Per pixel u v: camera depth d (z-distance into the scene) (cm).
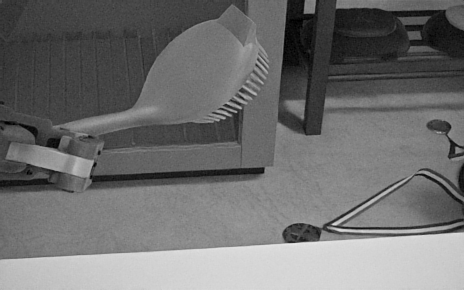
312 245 89.1
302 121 218.0
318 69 202.2
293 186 202.1
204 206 197.0
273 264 87.2
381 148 211.8
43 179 199.3
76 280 85.2
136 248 187.8
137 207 196.3
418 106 223.2
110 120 57.7
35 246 187.5
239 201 198.3
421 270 87.1
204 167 196.5
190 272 86.3
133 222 193.1
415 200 199.8
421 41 217.5
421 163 208.4
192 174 202.7
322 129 216.1
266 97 185.7
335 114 220.2
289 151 210.3
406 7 230.9
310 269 86.9
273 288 85.1
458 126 218.2
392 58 211.0
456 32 211.8
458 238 90.2
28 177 50.8
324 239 190.9
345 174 205.2
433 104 223.9
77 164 46.5
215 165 196.5
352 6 229.2
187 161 194.9
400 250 88.9
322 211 196.8
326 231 192.6
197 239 190.1
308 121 211.6
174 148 192.8
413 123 218.5
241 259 87.6
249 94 184.8
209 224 193.2
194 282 85.4
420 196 200.7
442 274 86.8
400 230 192.6
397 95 226.1
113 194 198.9
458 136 215.5
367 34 208.8
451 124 218.6
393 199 199.9
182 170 196.5
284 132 215.0
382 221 195.0
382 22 210.5
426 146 212.7
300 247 88.9
